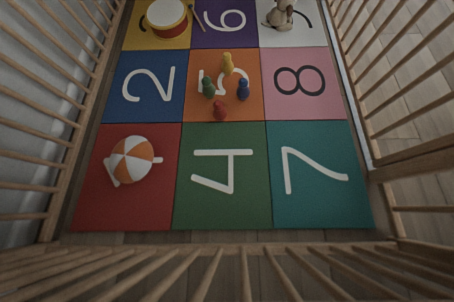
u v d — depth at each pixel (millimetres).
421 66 1045
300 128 903
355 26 1168
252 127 908
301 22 1175
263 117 927
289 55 1075
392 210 712
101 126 920
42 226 763
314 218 753
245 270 418
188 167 838
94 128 926
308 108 943
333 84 996
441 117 925
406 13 1206
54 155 834
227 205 776
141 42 1128
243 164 840
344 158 844
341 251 592
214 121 926
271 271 696
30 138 756
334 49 1095
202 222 753
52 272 459
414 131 899
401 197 787
